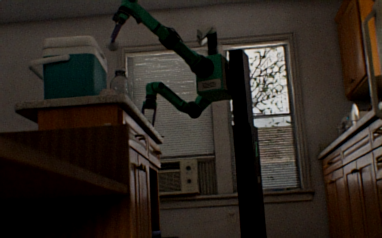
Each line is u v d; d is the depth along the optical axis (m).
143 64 5.088
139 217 2.441
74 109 2.227
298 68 4.894
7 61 5.191
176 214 4.758
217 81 2.911
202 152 4.872
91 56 2.305
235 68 2.928
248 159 2.801
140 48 5.082
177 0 4.967
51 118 2.228
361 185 3.291
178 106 3.182
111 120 2.203
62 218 0.943
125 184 0.947
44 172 0.534
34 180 0.605
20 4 4.856
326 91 4.855
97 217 0.939
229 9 5.093
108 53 5.114
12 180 0.592
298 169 4.758
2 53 5.212
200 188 4.860
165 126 4.947
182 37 5.080
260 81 4.943
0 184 0.628
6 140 0.425
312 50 4.942
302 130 4.787
